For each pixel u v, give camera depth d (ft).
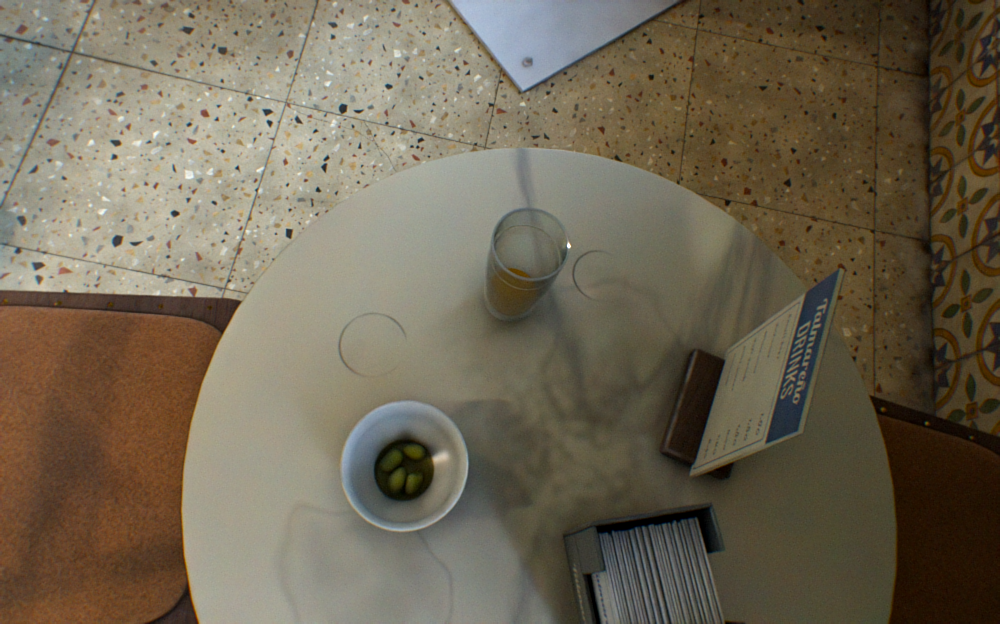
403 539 2.205
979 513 3.376
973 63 5.608
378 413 2.198
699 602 1.970
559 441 2.351
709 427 2.319
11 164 5.016
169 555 2.962
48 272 4.808
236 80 5.413
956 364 5.063
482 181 2.625
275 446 2.251
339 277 2.448
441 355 2.400
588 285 2.539
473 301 2.473
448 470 2.234
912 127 5.938
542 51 5.752
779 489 2.382
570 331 2.476
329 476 2.239
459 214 2.573
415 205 2.565
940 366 5.209
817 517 2.367
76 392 3.115
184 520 2.162
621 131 5.643
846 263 5.478
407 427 2.268
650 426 2.401
